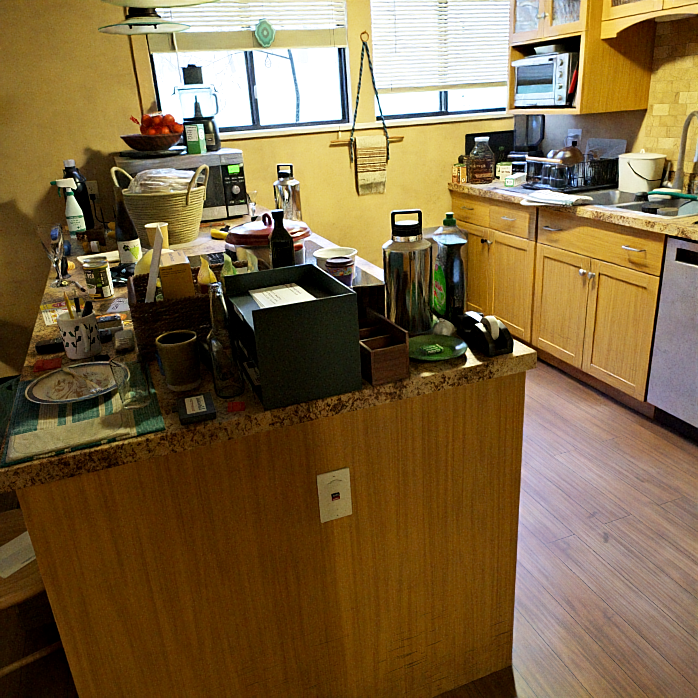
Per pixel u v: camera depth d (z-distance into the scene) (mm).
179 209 2574
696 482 2413
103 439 1097
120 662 1235
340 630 1423
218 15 3231
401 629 1494
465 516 1449
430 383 1286
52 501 1077
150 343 1420
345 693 1496
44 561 1107
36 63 3020
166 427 1136
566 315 3218
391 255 1392
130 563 1171
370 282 1932
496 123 4018
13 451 1073
